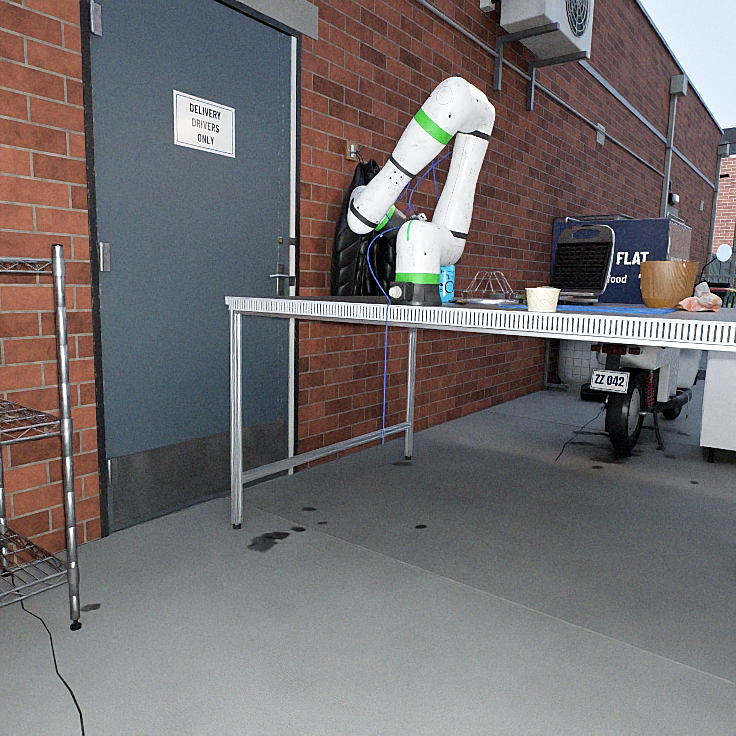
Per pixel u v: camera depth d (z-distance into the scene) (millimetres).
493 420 4371
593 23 5778
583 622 1760
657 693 1459
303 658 1560
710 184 11796
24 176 1905
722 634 1716
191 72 2348
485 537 2337
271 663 1536
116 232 2172
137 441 2330
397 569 2058
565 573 2059
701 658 1602
